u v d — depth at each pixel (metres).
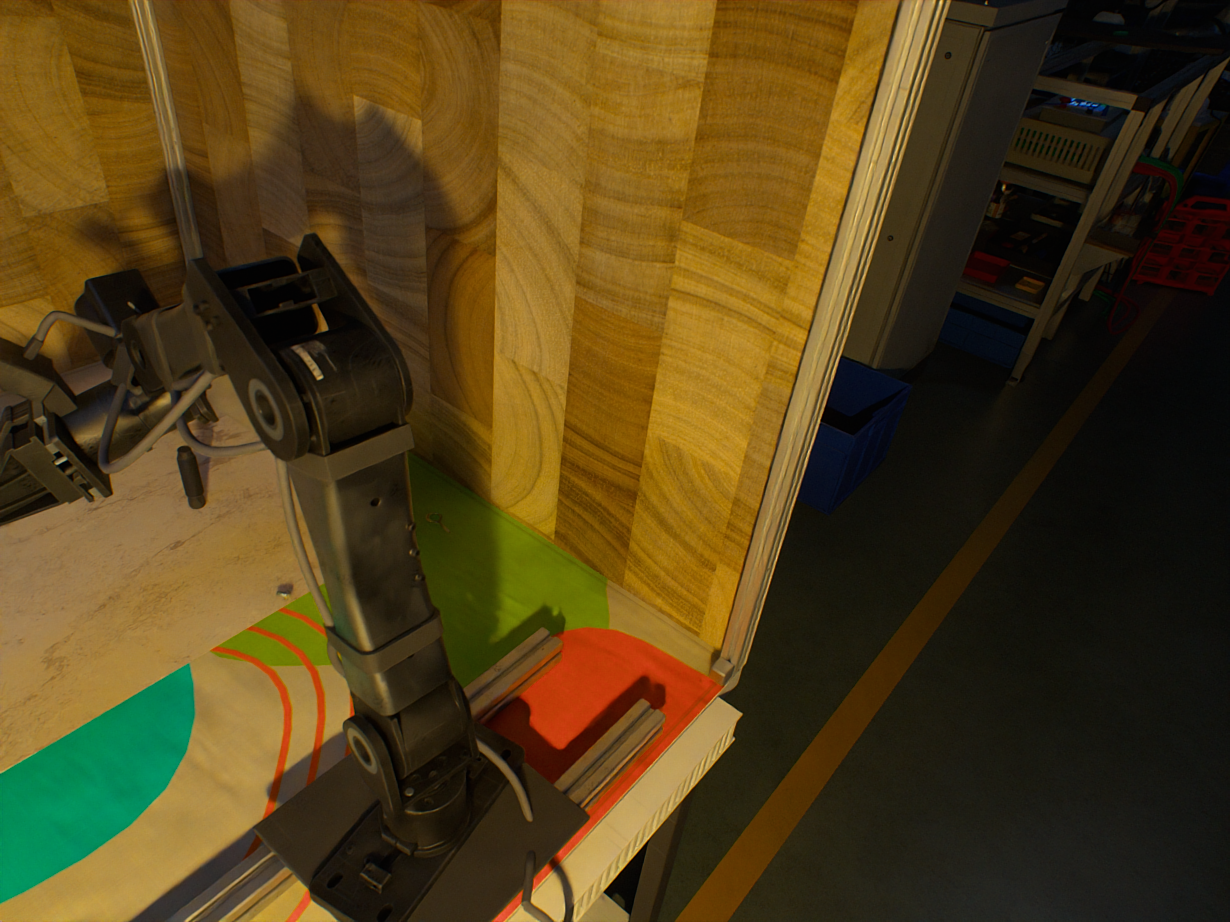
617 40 0.685
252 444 0.544
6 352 0.674
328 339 0.497
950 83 2.195
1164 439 3.008
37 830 0.701
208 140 1.134
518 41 0.747
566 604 0.955
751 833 1.668
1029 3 2.220
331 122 0.956
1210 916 1.638
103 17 1.064
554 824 0.708
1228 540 2.574
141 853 0.693
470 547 1.013
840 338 0.665
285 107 0.998
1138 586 2.366
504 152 0.812
